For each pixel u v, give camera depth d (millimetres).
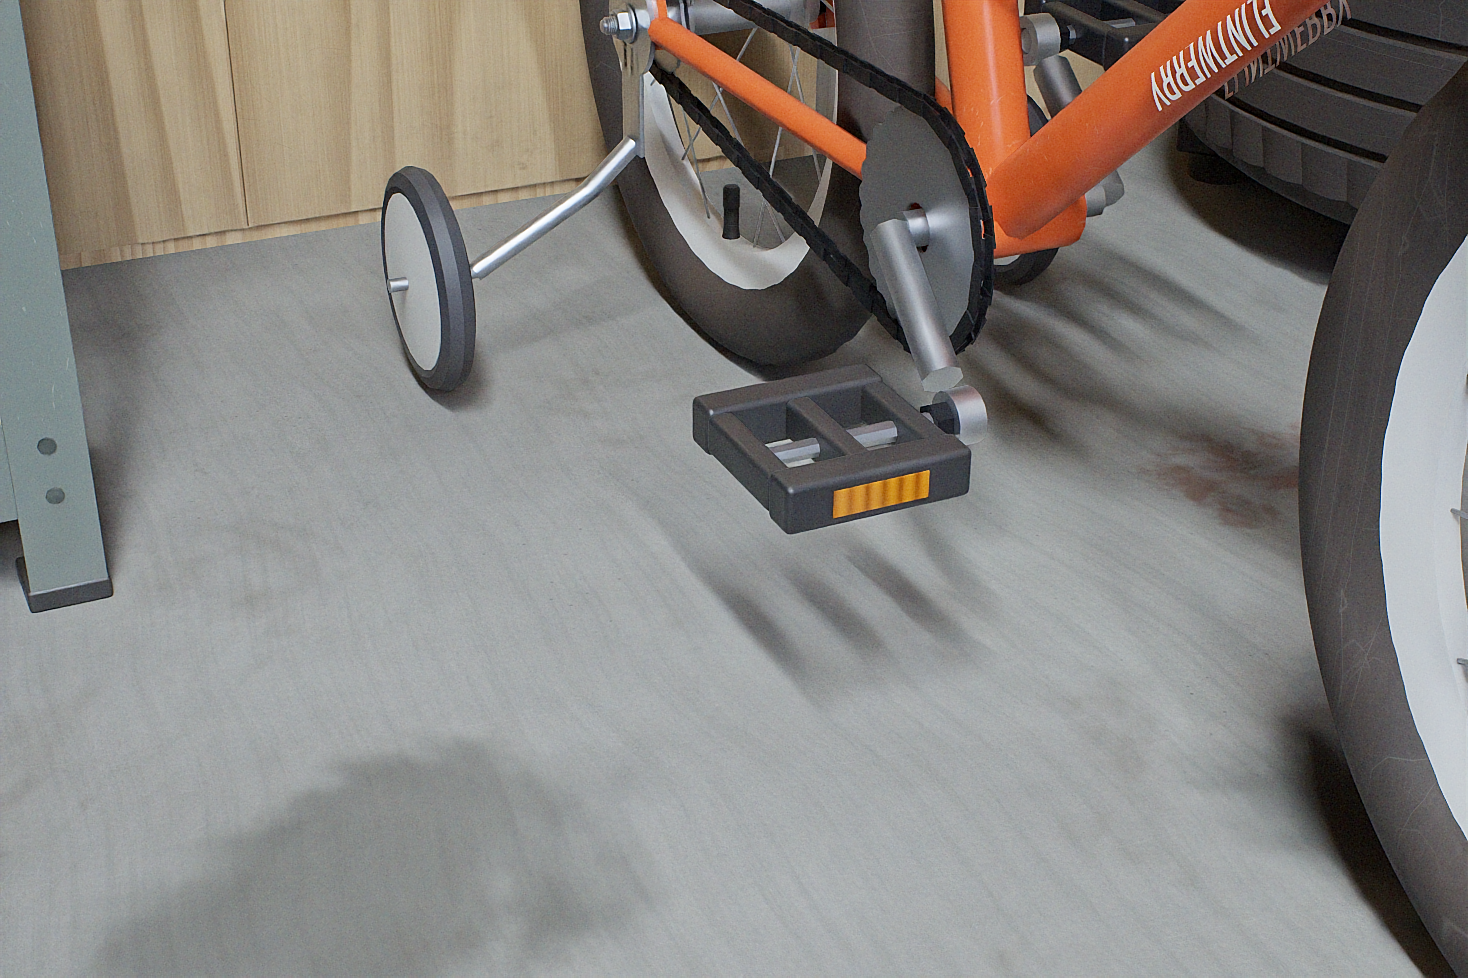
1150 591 1028
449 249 1124
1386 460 743
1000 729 925
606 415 1193
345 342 1277
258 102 1376
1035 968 788
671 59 1173
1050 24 1036
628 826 862
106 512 1089
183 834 855
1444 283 700
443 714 931
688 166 1304
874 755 907
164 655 971
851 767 899
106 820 863
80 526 993
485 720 927
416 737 916
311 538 1067
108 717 927
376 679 955
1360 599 762
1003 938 803
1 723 922
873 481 831
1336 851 850
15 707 933
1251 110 1314
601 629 994
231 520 1083
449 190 1461
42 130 1324
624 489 1116
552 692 947
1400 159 693
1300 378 1243
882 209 981
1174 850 851
